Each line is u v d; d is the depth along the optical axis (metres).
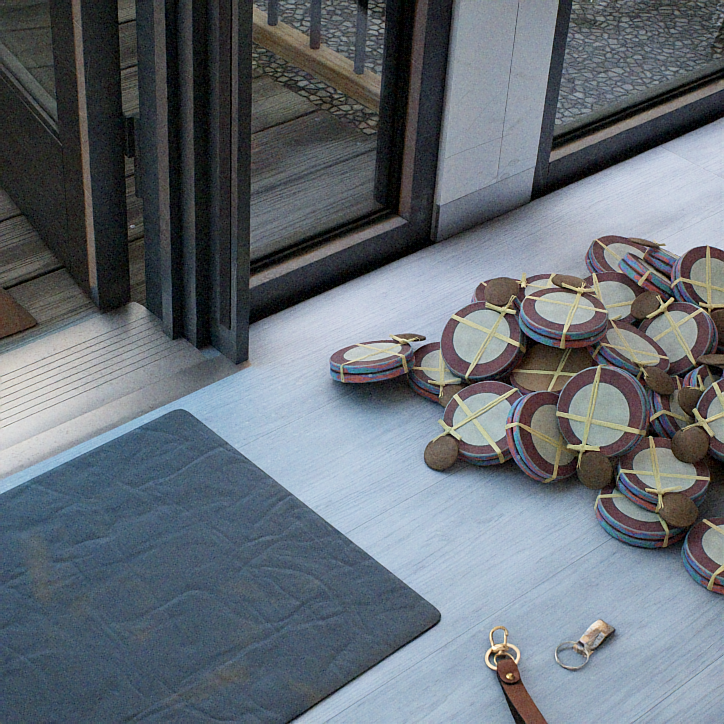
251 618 1.521
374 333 1.934
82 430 1.743
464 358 1.816
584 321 1.767
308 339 1.916
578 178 2.346
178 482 1.678
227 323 1.834
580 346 1.757
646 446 1.704
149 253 1.884
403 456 1.743
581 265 2.091
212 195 1.755
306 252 1.995
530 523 1.664
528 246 2.123
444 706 1.450
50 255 2.038
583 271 2.079
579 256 2.109
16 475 1.680
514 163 2.148
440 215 2.091
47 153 1.929
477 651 1.509
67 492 1.655
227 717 1.419
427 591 1.572
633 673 1.497
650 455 1.693
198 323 1.862
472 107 2.023
